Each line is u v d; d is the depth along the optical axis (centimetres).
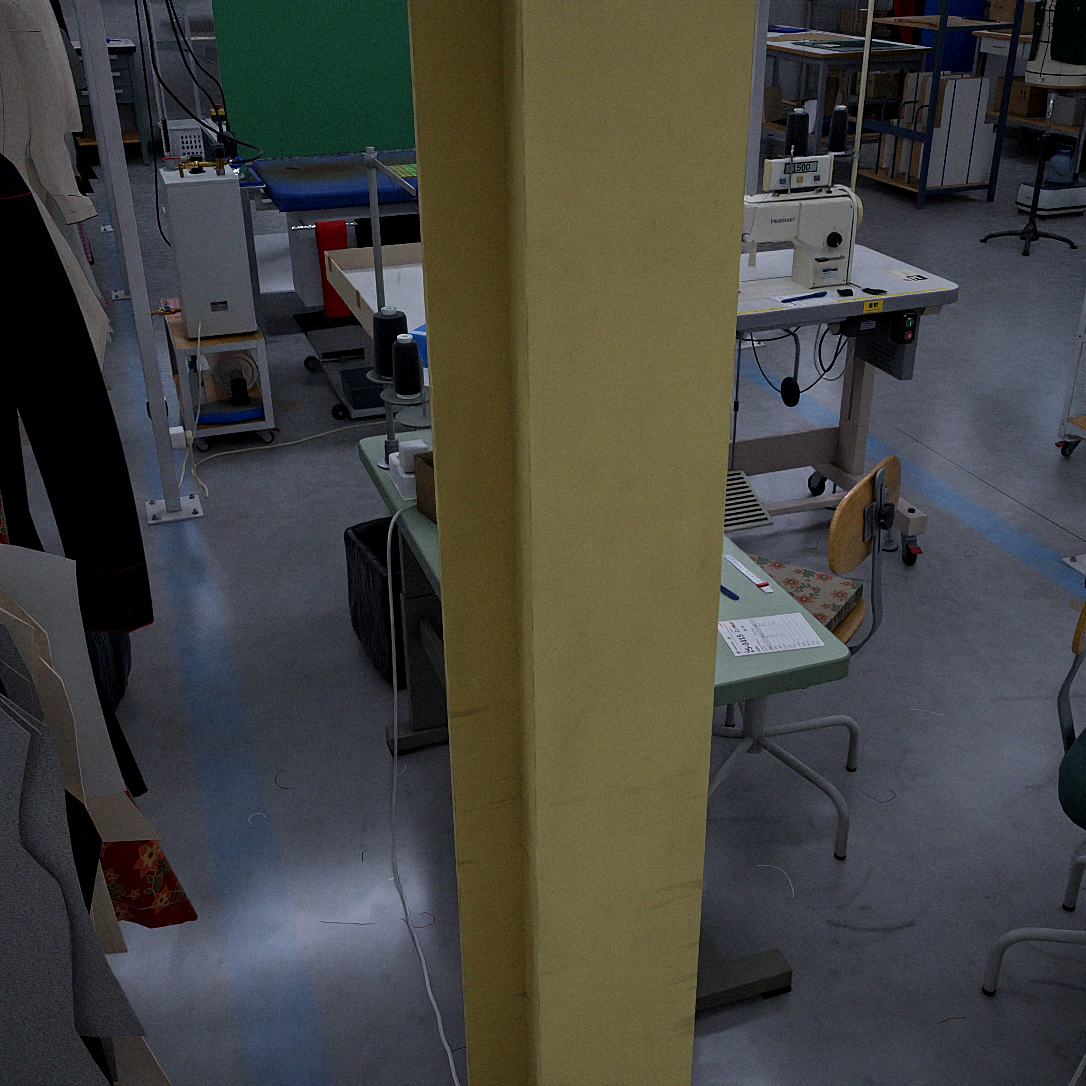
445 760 299.6
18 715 117.9
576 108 79.1
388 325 239.5
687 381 90.3
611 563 95.0
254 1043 225.5
